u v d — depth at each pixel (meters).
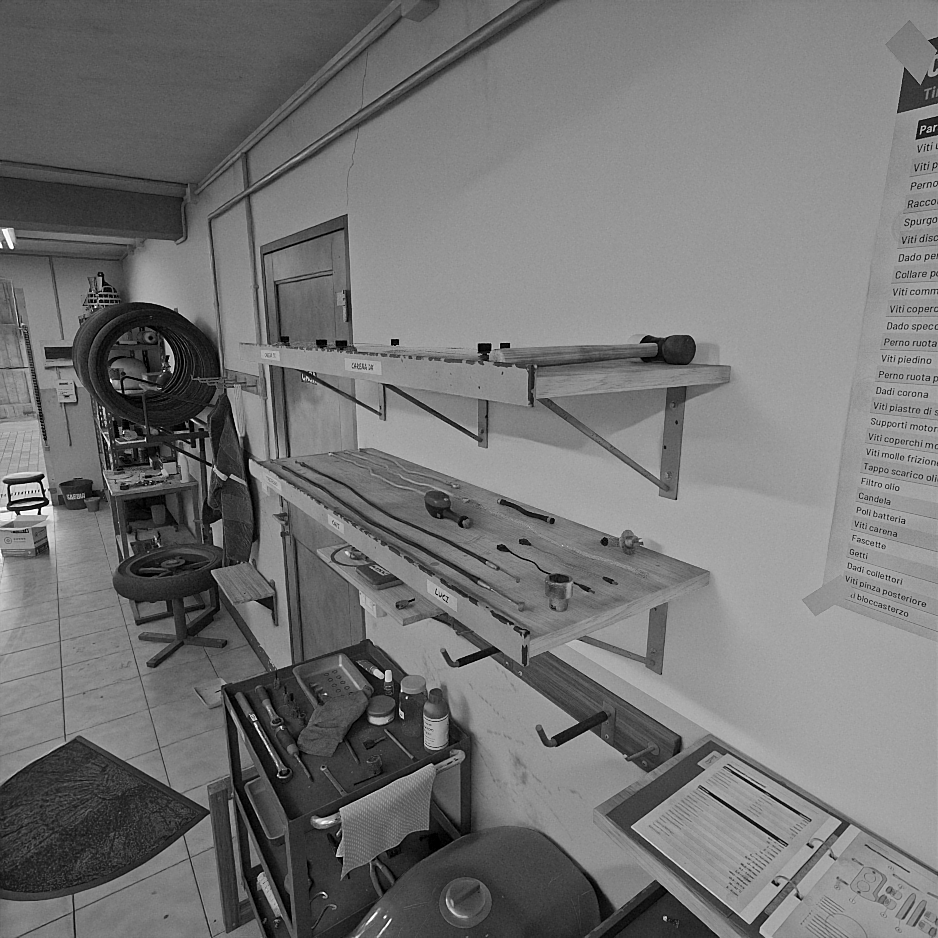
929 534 0.620
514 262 1.103
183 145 2.369
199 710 2.834
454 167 1.216
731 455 0.795
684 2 0.765
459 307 1.267
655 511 0.912
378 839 1.228
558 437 1.068
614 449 0.788
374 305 1.589
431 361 0.730
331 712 1.506
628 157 0.867
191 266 3.377
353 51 1.454
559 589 0.706
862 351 0.648
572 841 1.191
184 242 3.446
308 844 1.541
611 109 0.880
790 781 0.788
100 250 5.587
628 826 0.711
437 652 1.556
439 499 1.094
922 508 0.622
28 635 3.521
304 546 2.377
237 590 2.770
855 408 0.661
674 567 0.856
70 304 5.840
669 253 0.832
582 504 1.040
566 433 1.050
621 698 1.020
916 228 0.595
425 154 1.296
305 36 1.482
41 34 1.475
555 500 1.097
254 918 1.833
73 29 1.450
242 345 1.428
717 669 0.858
